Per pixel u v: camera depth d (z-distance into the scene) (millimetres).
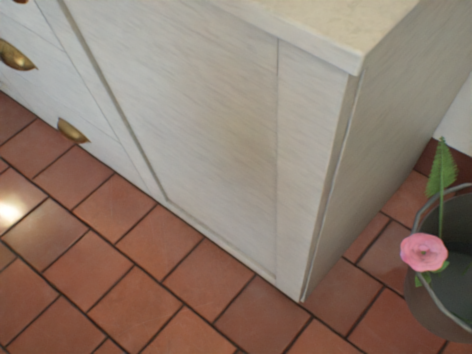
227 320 1044
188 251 1129
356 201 712
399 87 445
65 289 1103
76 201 1215
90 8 512
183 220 1178
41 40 696
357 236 1111
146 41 485
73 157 1282
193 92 508
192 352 1017
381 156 628
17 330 1066
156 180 965
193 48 431
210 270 1102
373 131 480
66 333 1055
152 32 460
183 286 1087
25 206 1217
